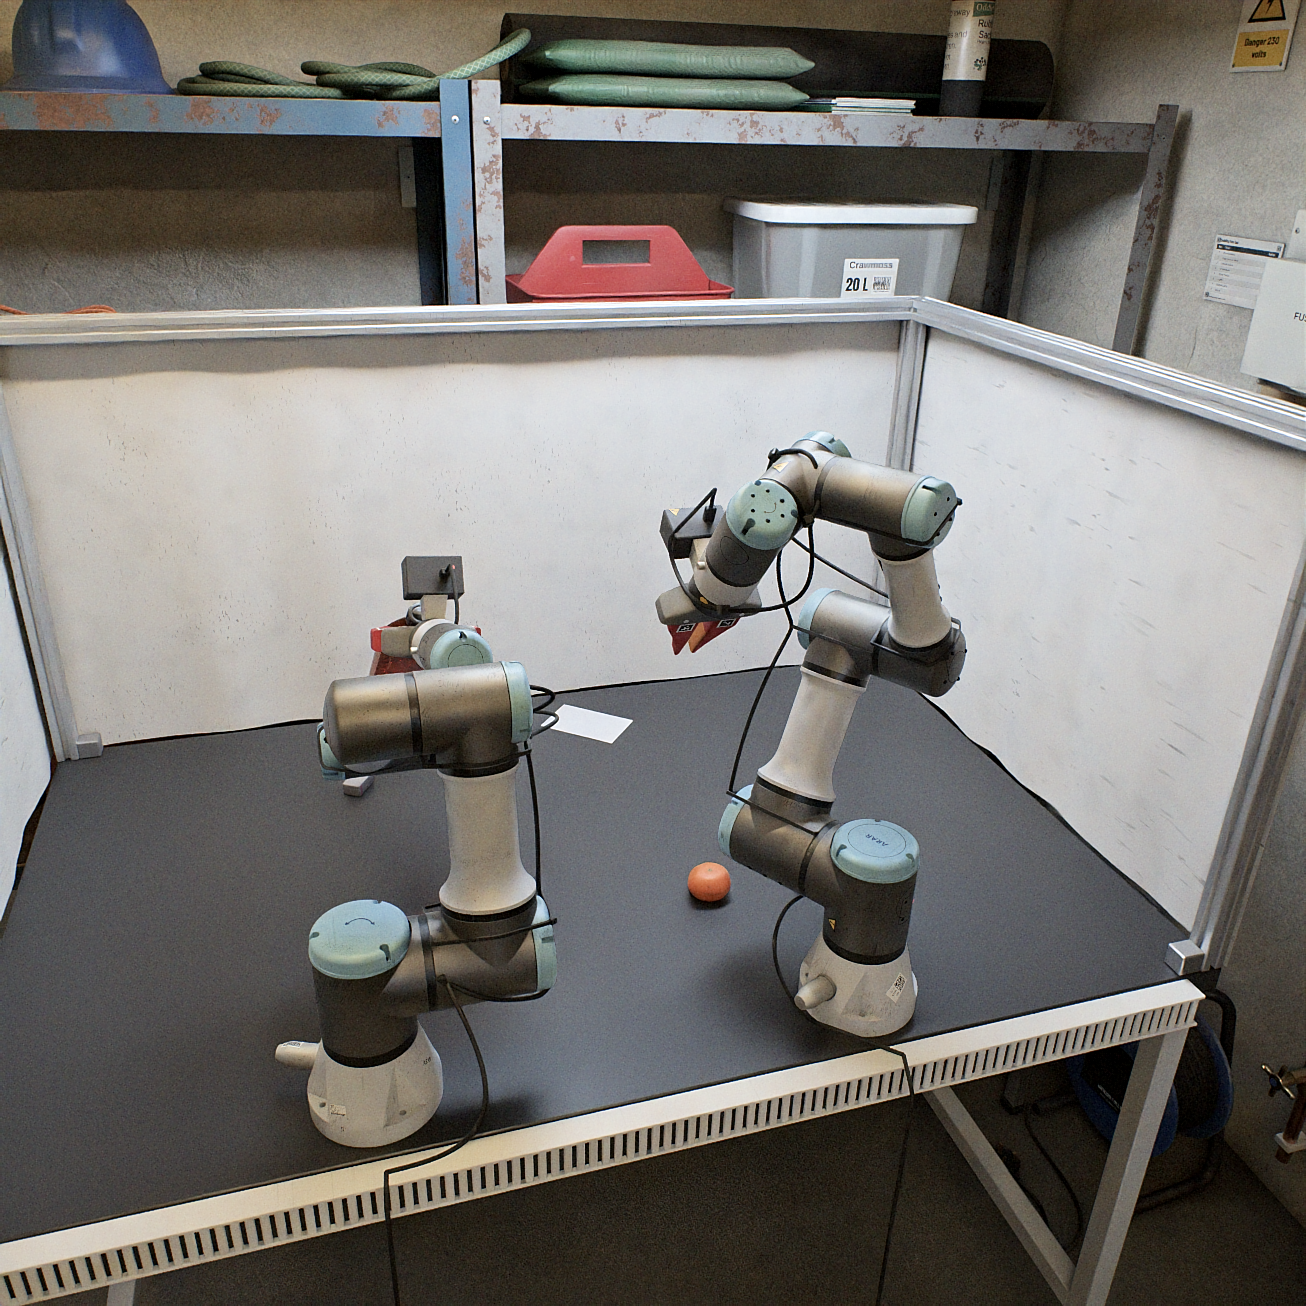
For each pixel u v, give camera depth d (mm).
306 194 1984
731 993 1249
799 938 1336
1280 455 1163
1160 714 1372
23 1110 1079
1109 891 1432
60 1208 984
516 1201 1957
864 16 2122
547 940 1058
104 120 1480
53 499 1534
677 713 1832
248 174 1946
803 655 2000
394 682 976
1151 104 2029
